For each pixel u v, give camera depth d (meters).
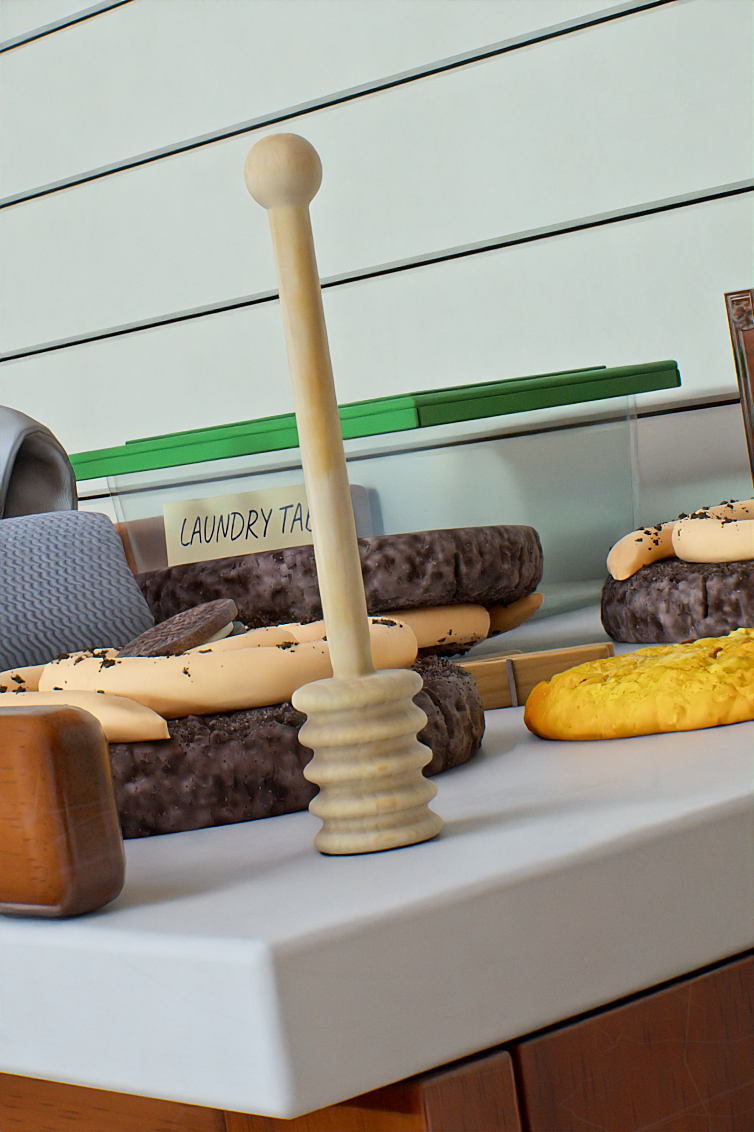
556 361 0.962
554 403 0.798
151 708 0.474
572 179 0.947
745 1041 0.390
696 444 0.912
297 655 0.475
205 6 1.102
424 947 0.353
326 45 1.044
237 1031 0.341
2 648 0.594
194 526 0.843
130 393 1.168
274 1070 0.337
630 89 0.921
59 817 0.375
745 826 0.395
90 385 1.191
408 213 1.016
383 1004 0.347
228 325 1.109
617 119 0.927
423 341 1.017
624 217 0.944
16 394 1.238
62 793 0.376
